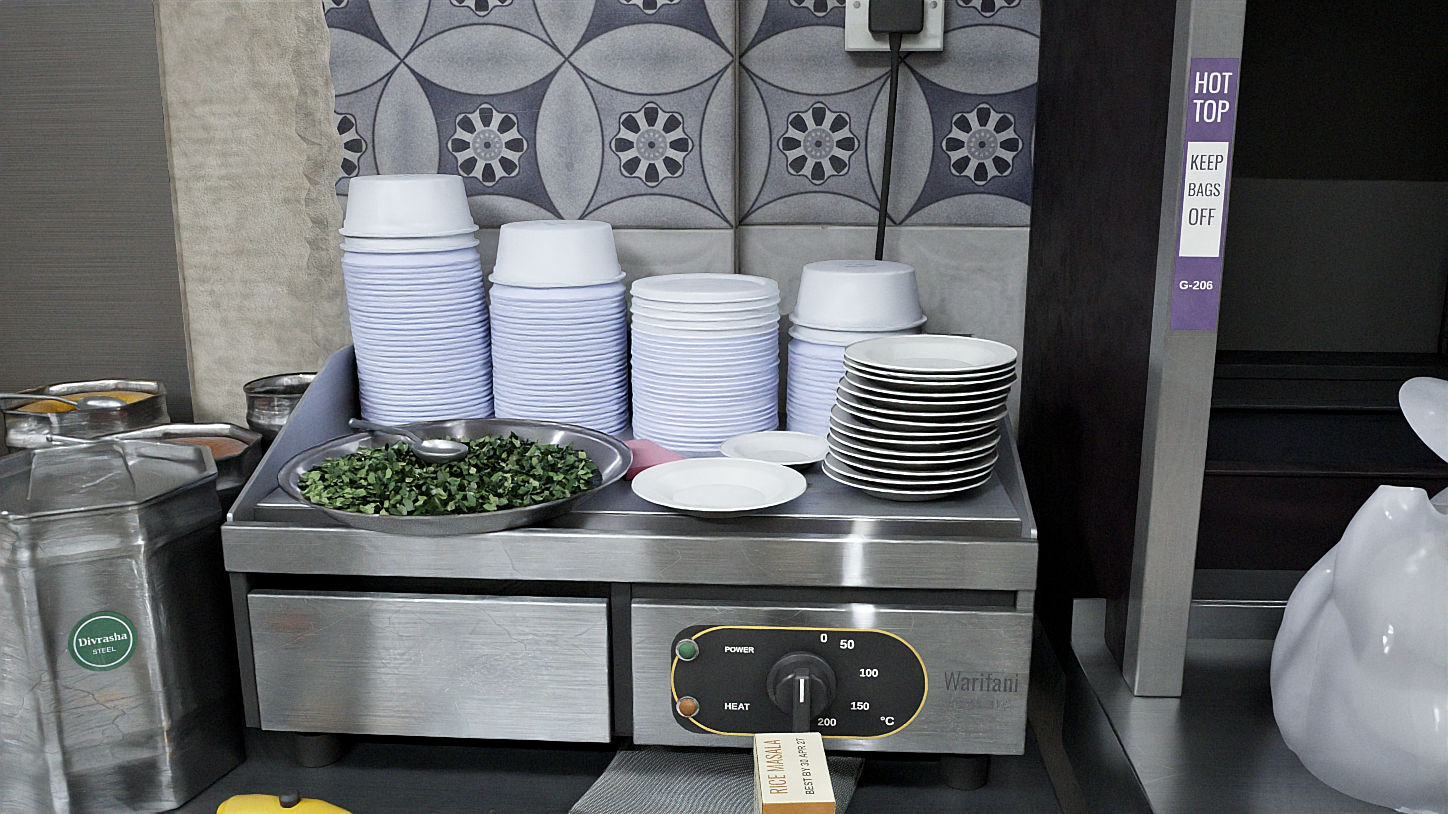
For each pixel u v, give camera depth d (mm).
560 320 1005
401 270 999
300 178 1140
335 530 822
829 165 1138
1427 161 1086
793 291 1168
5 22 1149
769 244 1159
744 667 828
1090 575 874
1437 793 608
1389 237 1104
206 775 868
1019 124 1118
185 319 1173
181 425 1091
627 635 839
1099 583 847
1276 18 1066
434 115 1109
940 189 1137
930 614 811
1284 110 1084
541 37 1087
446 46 1094
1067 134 969
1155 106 725
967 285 1156
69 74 1157
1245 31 1070
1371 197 1096
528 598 833
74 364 1225
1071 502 939
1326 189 1097
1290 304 1124
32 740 800
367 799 861
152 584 806
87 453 843
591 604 825
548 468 895
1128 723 720
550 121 1104
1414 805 621
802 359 1020
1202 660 803
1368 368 1068
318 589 962
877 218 1147
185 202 1152
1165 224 700
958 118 1120
